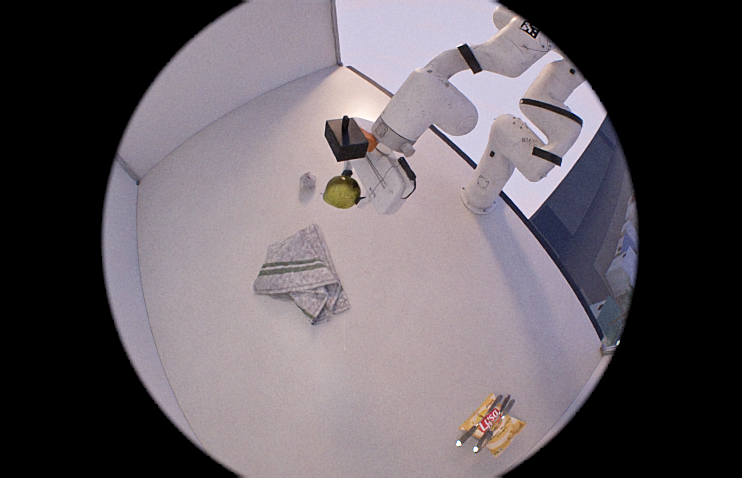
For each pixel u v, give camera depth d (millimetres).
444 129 376
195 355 541
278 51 852
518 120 448
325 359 554
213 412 475
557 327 557
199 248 677
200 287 625
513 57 273
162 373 491
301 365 547
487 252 658
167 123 761
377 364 548
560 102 352
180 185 790
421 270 642
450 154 805
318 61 1018
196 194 765
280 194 747
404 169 380
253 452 434
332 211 718
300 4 686
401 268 645
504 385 507
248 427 468
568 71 295
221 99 877
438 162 789
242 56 766
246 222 710
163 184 801
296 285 602
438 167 780
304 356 556
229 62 751
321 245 665
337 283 615
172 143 857
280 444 454
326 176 770
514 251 657
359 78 1017
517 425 415
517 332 563
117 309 425
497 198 731
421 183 754
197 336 565
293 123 887
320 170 781
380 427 482
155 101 630
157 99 631
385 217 707
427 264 648
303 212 718
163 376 487
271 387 520
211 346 556
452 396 507
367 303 610
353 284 630
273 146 838
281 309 604
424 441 460
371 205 723
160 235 700
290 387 523
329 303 591
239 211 727
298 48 895
